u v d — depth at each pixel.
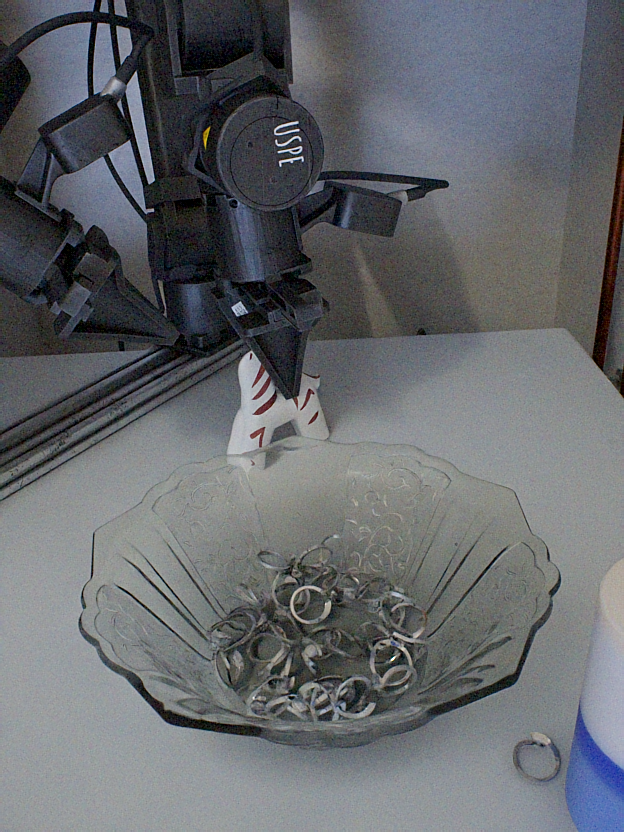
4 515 0.582
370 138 1.076
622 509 0.561
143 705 0.428
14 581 0.519
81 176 1.082
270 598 0.472
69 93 1.035
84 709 0.427
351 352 0.800
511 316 1.200
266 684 0.395
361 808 0.371
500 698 0.423
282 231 0.552
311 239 1.135
